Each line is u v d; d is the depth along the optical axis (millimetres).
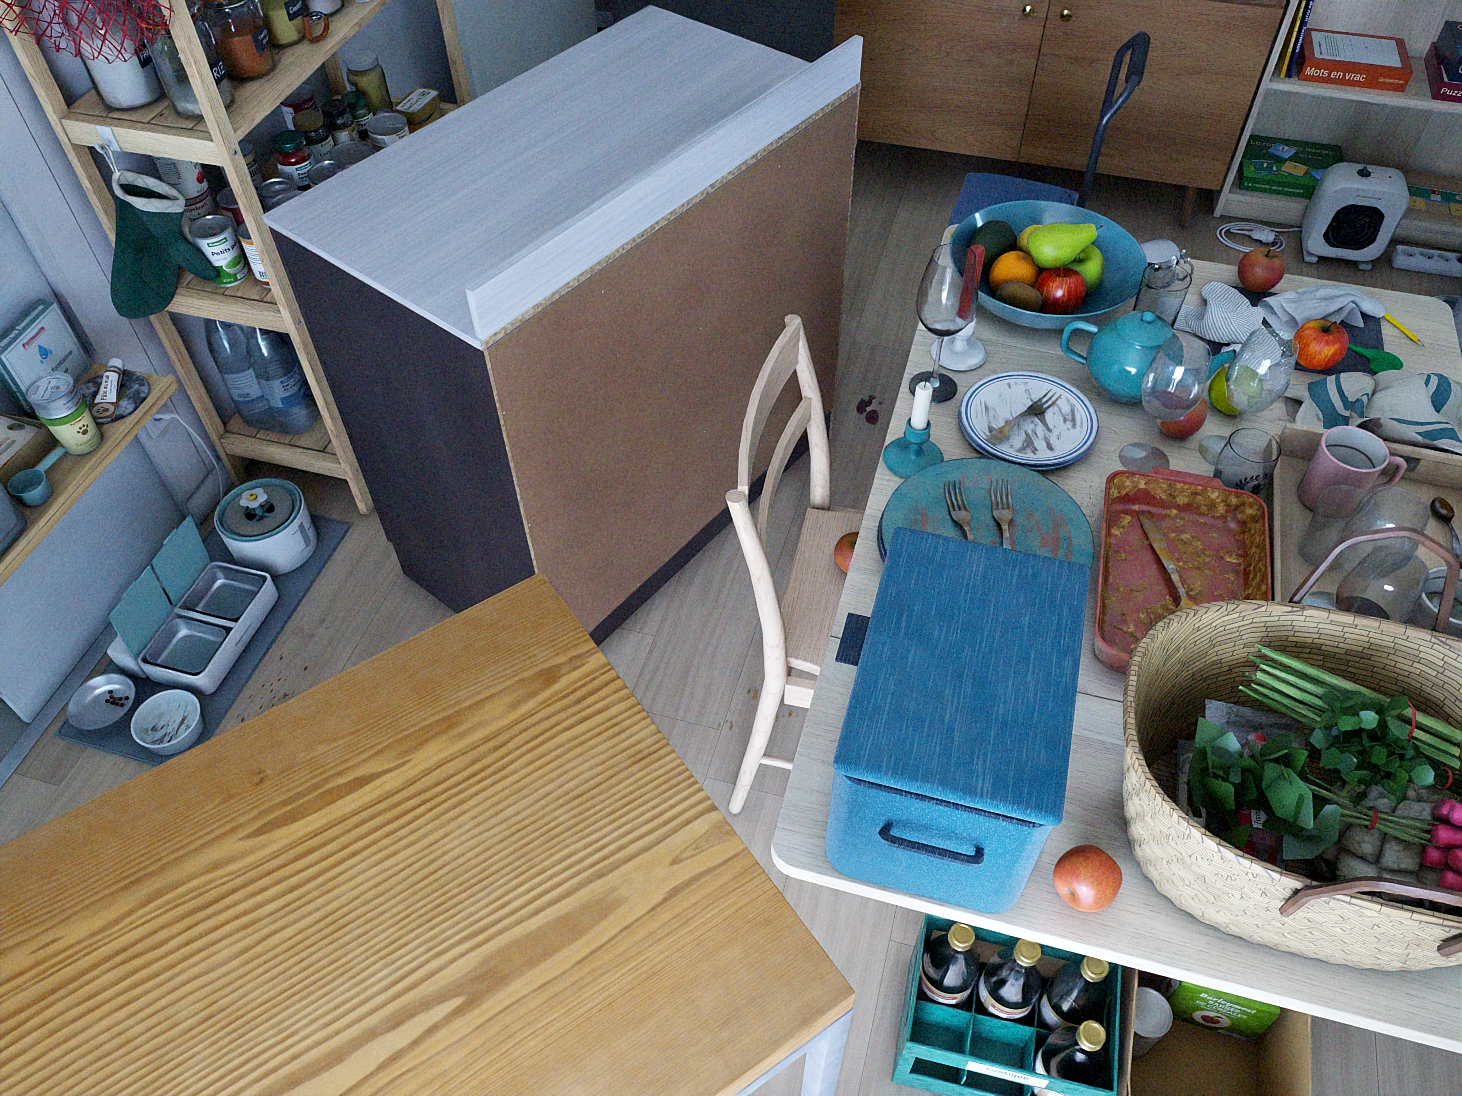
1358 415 1490
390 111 2445
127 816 937
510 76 3073
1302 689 1085
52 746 2111
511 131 1856
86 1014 832
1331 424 1546
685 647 2239
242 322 2113
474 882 895
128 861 911
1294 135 3194
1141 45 1827
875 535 1447
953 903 1122
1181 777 1163
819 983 840
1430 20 2876
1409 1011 1053
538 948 860
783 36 3908
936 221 3173
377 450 2017
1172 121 2868
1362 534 1050
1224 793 1005
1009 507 1436
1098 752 1238
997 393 1590
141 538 2339
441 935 868
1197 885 1034
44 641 2136
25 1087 799
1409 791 1062
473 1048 813
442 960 855
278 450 2403
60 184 1926
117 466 2228
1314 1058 1720
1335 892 877
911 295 2956
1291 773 999
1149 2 2671
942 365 1653
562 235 1532
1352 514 1450
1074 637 1070
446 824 928
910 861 1079
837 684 1301
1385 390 1521
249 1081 800
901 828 1034
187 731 2078
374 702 1006
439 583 2255
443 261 1625
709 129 1698
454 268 1614
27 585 2068
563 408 1727
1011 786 970
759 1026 821
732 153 1751
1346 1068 1710
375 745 978
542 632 1053
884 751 994
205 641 2227
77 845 920
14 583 2037
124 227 1945
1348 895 913
